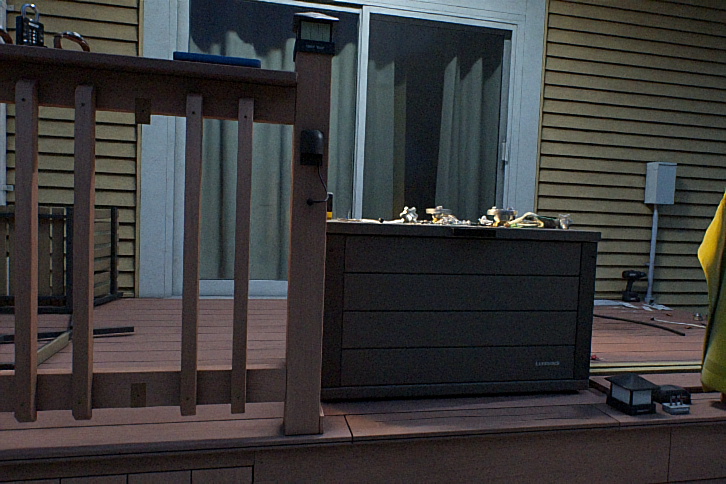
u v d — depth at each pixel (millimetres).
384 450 1346
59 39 1121
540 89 3630
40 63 1124
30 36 1118
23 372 1123
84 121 1118
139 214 3121
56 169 3022
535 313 1647
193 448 1224
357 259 1513
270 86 1230
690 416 1534
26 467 1167
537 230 1619
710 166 4000
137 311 2742
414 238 1546
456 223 1712
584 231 1655
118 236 3065
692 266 4002
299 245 1266
